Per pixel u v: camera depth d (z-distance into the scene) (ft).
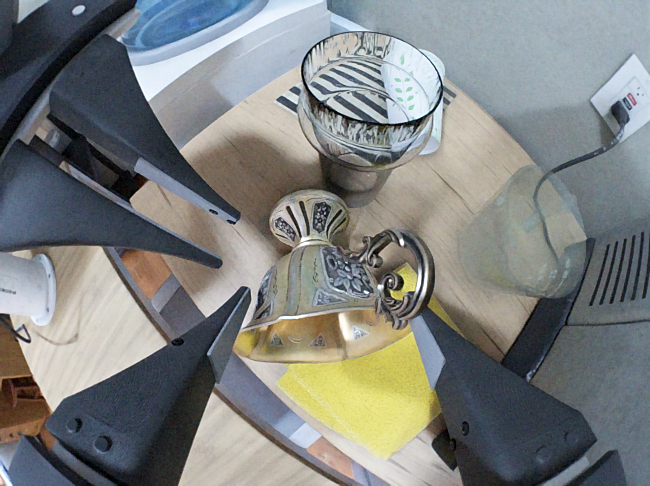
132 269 3.768
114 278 0.929
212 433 0.801
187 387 0.186
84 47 0.170
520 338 0.745
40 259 0.902
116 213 0.229
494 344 0.796
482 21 0.711
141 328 0.887
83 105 0.181
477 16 0.707
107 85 0.199
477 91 1.055
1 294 0.513
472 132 0.991
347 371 0.716
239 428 0.812
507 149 0.980
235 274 0.849
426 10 0.873
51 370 0.795
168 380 0.182
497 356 0.785
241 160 0.940
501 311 0.823
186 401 0.177
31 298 0.731
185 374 0.195
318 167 0.935
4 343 1.643
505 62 0.793
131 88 0.225
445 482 0.662
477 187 0.930
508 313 0.821
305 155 0.945
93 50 0.170
